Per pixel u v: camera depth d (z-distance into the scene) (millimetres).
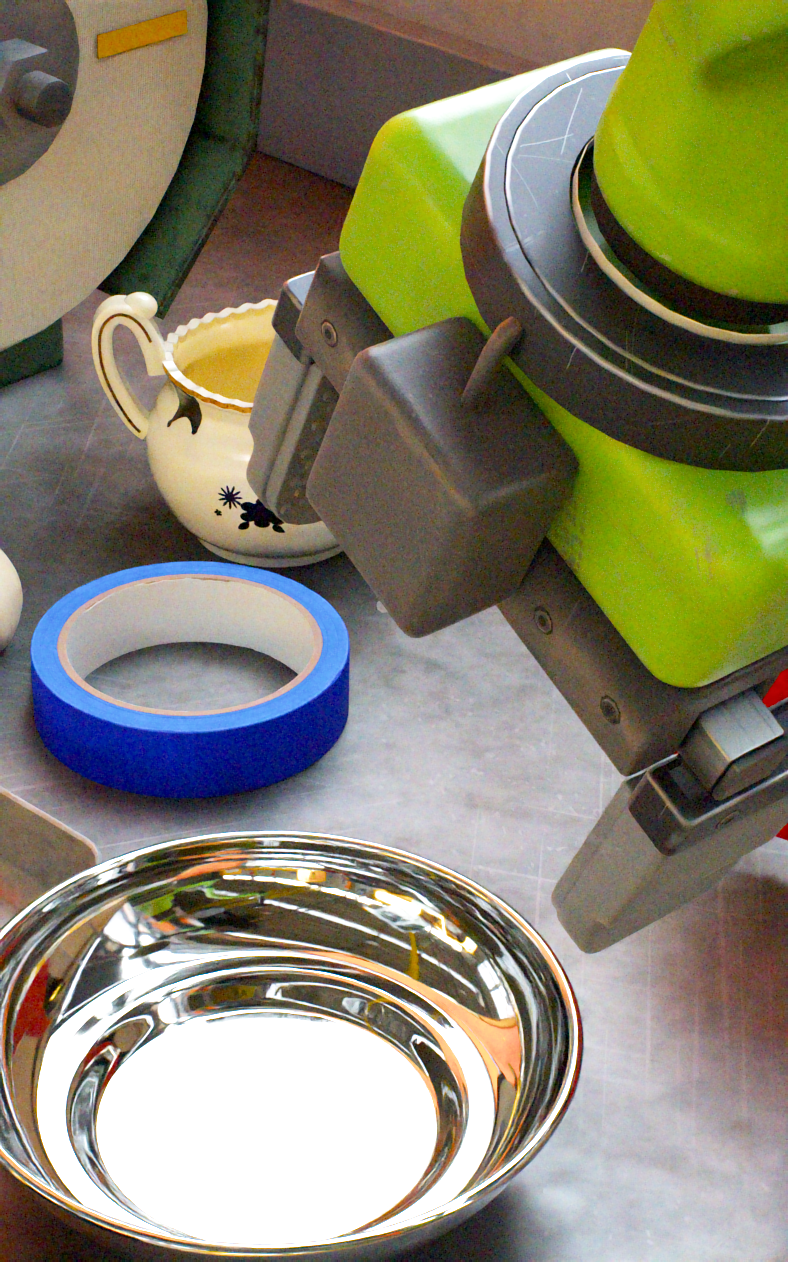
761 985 677
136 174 880
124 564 860
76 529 879
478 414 362
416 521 365
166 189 893
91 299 1042
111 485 907
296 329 417
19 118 803
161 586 805
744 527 348
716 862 422
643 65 334
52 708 751
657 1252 594
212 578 806
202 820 736
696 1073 647
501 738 775
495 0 1121
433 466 356
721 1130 630
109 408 958
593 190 356
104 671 803
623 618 368
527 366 352
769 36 297
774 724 386
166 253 896
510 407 364
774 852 728
